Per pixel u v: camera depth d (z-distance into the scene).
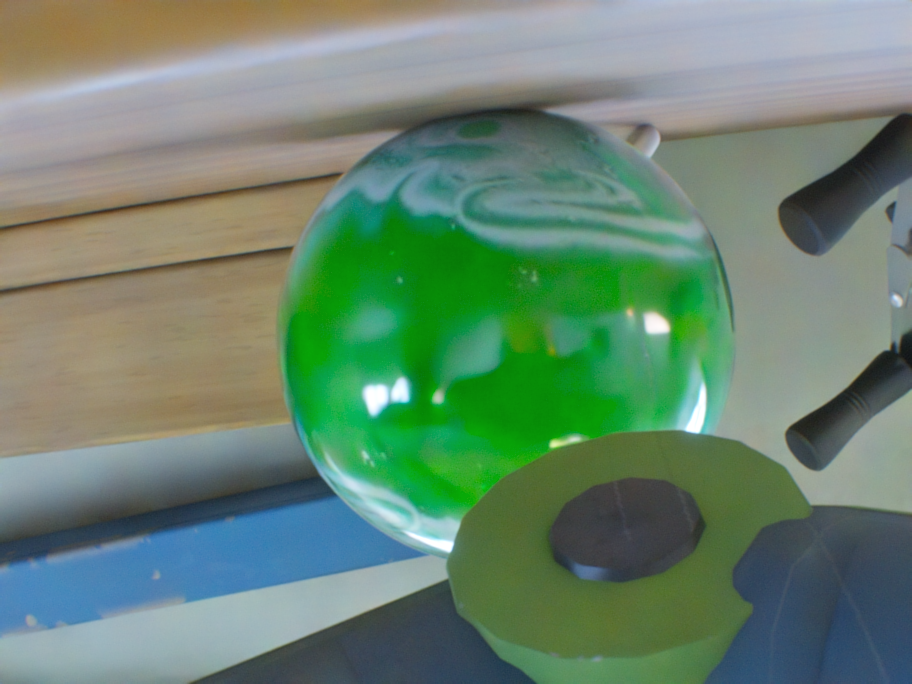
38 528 0.373
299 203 0.260
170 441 0.365
